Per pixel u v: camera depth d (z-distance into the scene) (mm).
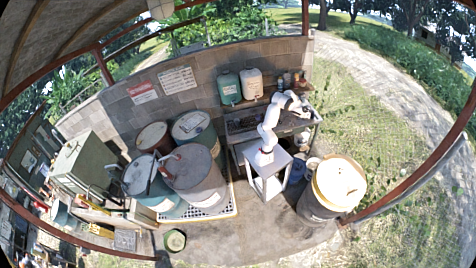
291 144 2288
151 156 1562
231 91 1665
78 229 1460
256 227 1797
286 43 1643
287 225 1742
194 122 1861
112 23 979
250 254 1537
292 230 1678
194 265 1462
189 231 1835
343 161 1213
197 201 1413
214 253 1587
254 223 1842
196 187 1243
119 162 2177
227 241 1700
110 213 1440
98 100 1589
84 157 1358
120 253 930
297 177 1916
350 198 961
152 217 1824
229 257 1534
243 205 2055
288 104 1077
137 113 1937
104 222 1690
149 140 1767
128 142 2285
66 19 287
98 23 745
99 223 1817
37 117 2422
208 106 2124
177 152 1552
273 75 1893
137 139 1827
